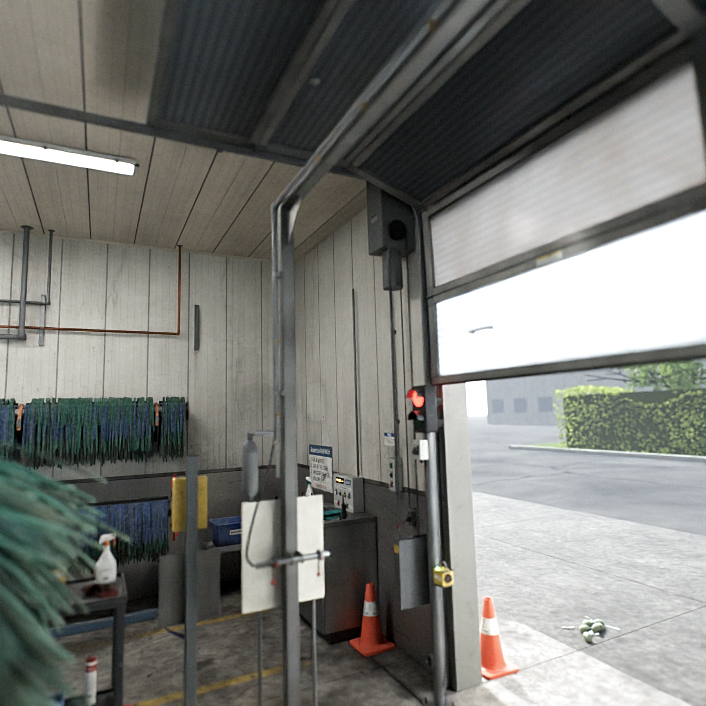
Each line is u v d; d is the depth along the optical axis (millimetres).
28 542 1460
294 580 2767
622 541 6558
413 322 3750
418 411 3188
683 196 1947
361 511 4326
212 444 5462
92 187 4004
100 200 4247
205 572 2947
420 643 3551
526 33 2106
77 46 2483
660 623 4078
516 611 4408
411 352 3559
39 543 1505
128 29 2385
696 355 1889
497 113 2551
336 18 2037
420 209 3507
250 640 3988
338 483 4567
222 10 2008
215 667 3574
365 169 3282
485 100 2494
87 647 3939
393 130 2841
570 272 2439
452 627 3237
